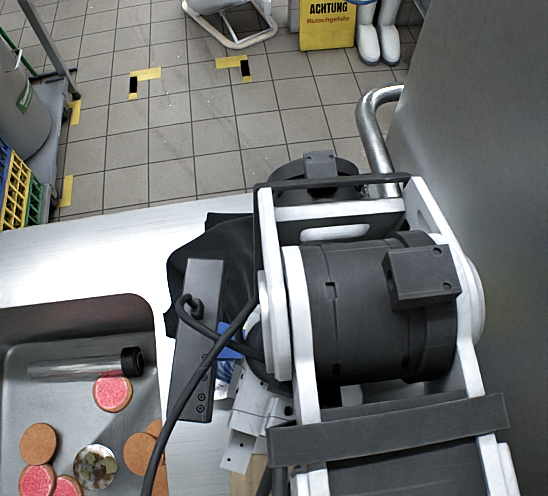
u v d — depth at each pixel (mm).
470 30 310
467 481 121
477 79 315
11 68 1372
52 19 2279
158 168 1792
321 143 1818
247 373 321
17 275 660
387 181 200
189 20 2200
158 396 812
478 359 379
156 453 175
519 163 282
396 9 1883
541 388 283
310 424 126
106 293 644
